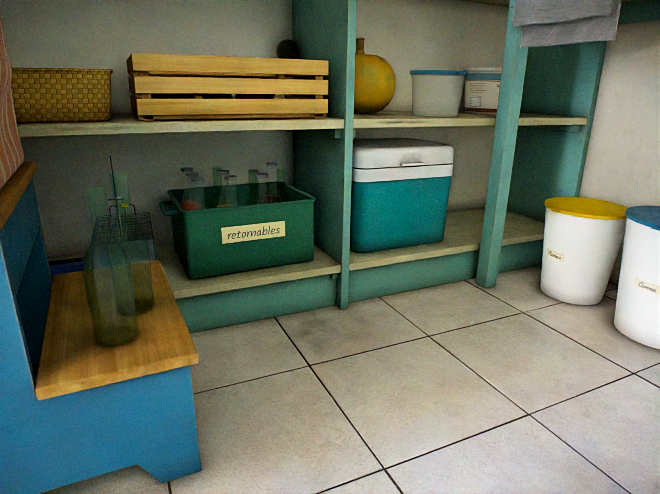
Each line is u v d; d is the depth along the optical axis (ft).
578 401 2.922
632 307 3.609
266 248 3.787
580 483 2.299
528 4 3.450
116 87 3.856
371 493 2.233
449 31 5.045
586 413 2.812
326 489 2.256
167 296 2.630
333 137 3.658
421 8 4.821
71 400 1.929
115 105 3.894
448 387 3.050
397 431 2.647
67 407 1.930
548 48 5.036
